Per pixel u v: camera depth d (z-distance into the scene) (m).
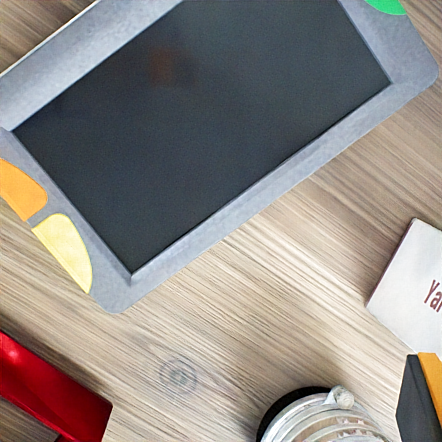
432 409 0.148
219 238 0.320
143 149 0.309
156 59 0.300
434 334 0.314
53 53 0.292
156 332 0.345
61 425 0.321
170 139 0.309
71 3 0.310
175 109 0.306
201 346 0.351
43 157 0.305
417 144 0.352
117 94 0.302
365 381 0.372
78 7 0.310
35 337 0.335
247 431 0.365
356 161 0.348
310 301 0.357
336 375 0.368
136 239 0.319
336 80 0.311
